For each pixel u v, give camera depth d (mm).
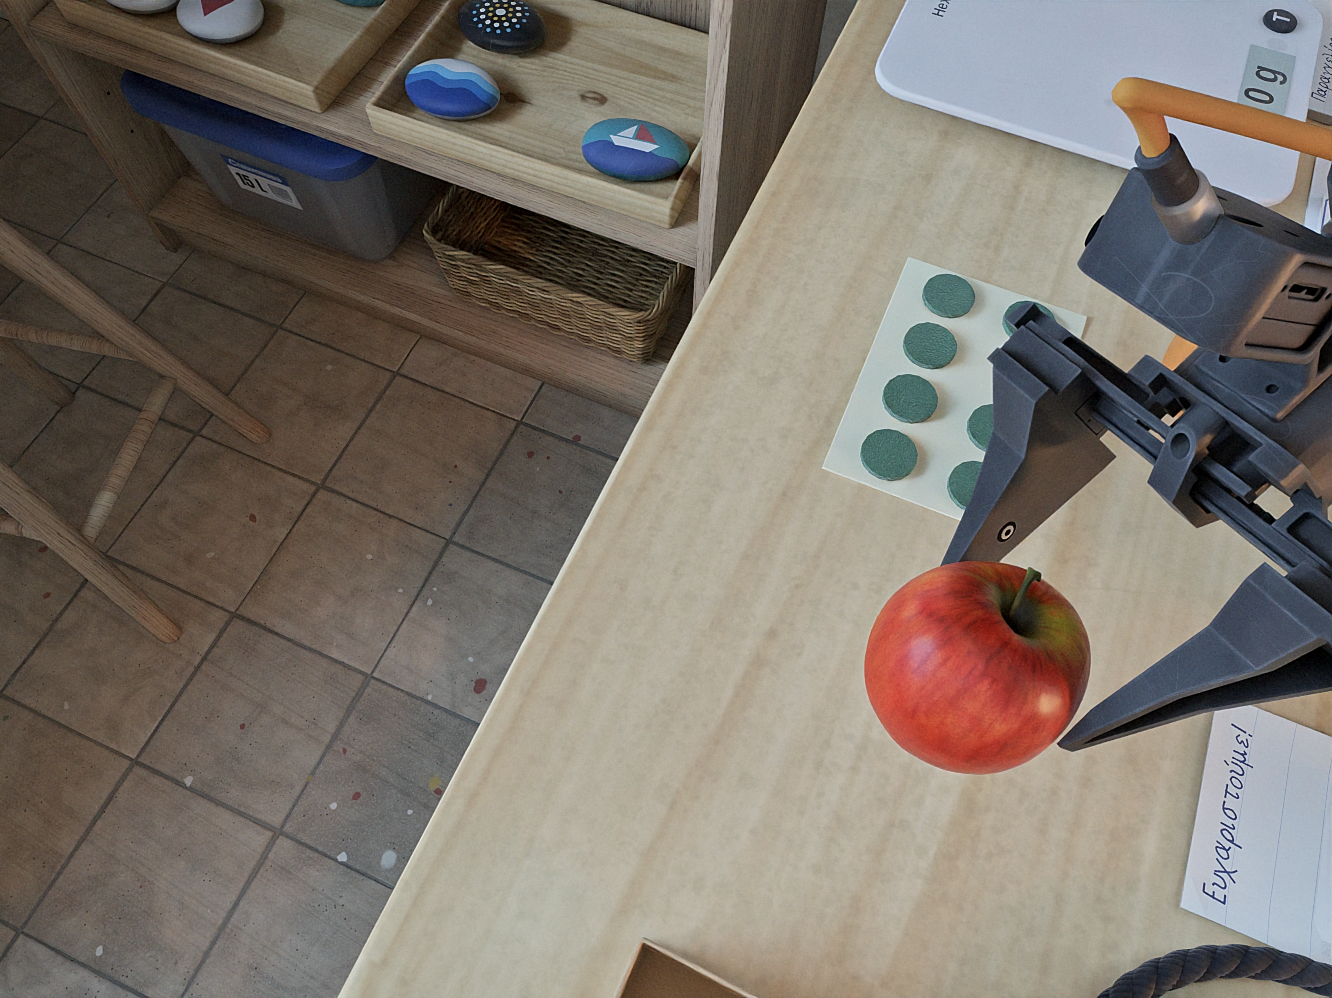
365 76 1091
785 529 404
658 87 1083
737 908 338
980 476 321
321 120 1059
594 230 1013
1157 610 391
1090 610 391
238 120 1188
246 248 1371
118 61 1109
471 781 356
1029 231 480
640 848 347
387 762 1140
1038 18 525
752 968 330
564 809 352
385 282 1348
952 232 479
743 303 457
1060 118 491
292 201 1286
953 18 524
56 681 1176
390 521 1281
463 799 353
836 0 1024
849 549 401
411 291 1342
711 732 366
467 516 1286
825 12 1042
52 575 1238
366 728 1157
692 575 394
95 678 1179
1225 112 177
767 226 479
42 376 1273
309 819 1109
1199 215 197
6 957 1040
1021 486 317
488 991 325
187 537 1265
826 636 384
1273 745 366
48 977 1032
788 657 379
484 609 1228
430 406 1361
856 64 532
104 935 1052
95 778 1127
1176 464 271
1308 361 221
